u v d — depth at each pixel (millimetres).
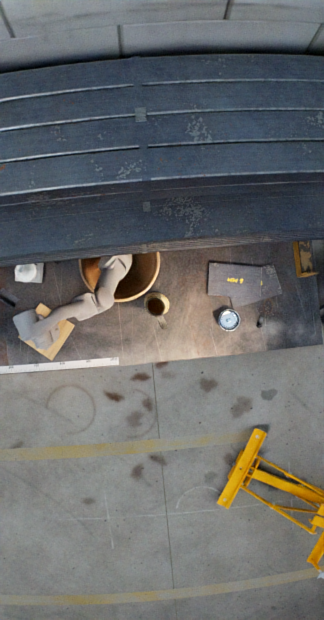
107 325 1677
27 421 2516
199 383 2546
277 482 2435
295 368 2560
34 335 1186
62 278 1684
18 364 1663
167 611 2462
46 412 2521
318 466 2530
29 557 2467
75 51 832
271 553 2495
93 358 1670
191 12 738
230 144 617
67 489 2498
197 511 2504
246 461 2426
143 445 2521
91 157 612
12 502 2486
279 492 2518
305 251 1321
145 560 2481
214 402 2541
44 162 611
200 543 2493
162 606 2464
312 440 2538
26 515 2483
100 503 2497
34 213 968
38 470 2501
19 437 2509
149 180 611
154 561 2481
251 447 2431
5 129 614
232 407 2542
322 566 2494
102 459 2512
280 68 626
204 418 2535
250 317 1688
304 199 981
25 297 1677
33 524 2481
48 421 2518
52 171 610
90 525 2488
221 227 973
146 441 2522
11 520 2479
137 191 663
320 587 2485
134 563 2478
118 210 971
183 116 618
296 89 624
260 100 622
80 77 619
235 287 1677
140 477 2510
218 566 2486
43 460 2505
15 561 2464
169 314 1683
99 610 2455
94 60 875
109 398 2532
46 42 787
